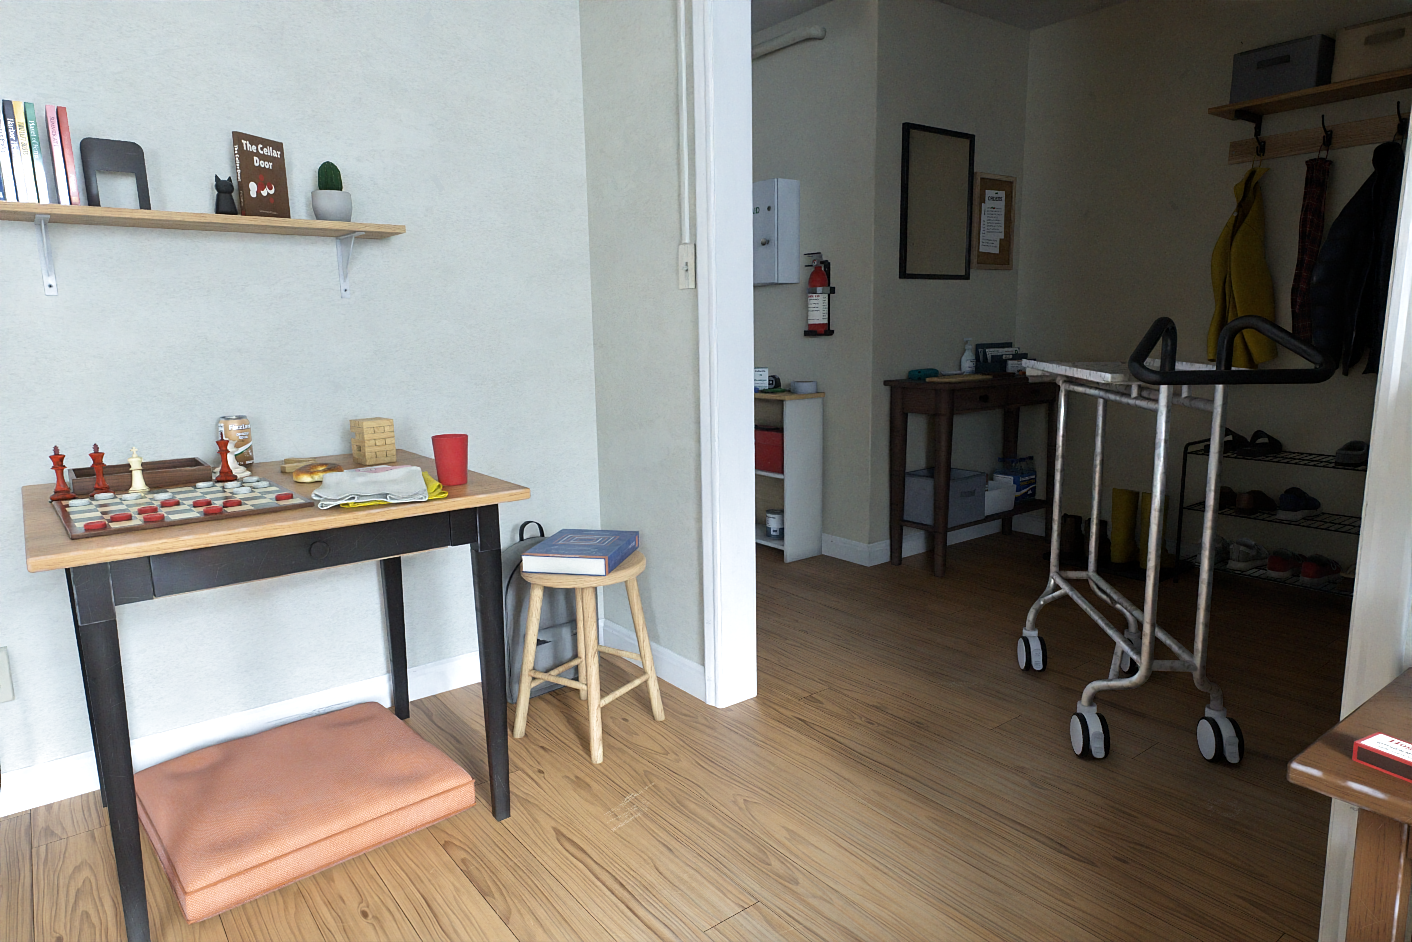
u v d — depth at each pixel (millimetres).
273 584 2252
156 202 2002
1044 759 2116
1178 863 1715
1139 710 2371
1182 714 2345
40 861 1793
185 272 2052
